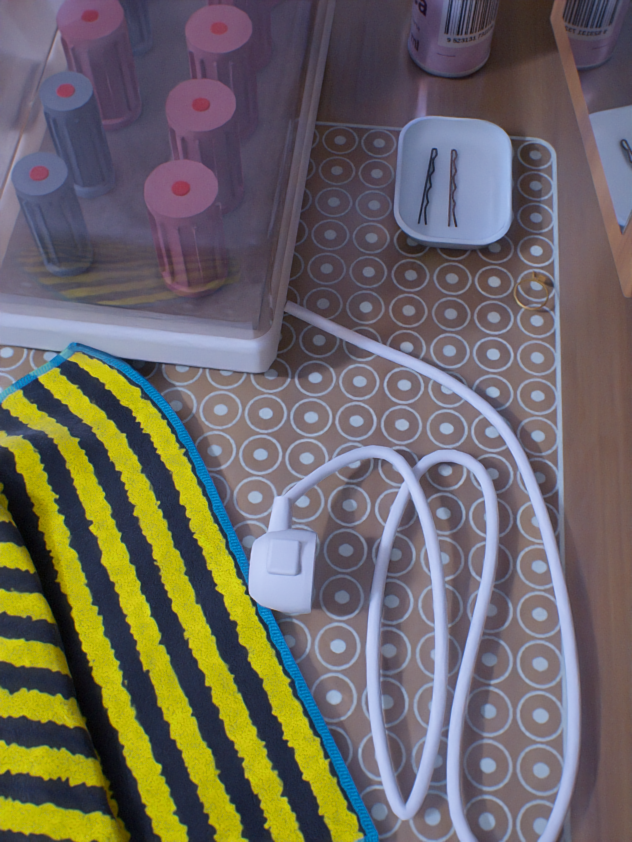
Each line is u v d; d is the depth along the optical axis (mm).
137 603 472
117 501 496
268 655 463
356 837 428
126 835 427
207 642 464
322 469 492
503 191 577
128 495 497
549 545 485
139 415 517
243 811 432
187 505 495
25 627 454
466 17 589
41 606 460
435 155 594
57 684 442
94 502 495
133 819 429
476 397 521
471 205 581
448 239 556
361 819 432
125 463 505
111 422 515
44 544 485
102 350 516
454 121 596
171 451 508
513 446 509
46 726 431
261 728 448
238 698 453
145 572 479
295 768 441
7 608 458
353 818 432
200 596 474
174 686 455
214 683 456
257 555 450
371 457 504
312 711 452
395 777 439
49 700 438
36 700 437
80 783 425
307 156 567
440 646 462
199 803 433
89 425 513
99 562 481
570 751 442
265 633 467
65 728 432
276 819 431
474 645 463
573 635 466
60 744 429
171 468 504
